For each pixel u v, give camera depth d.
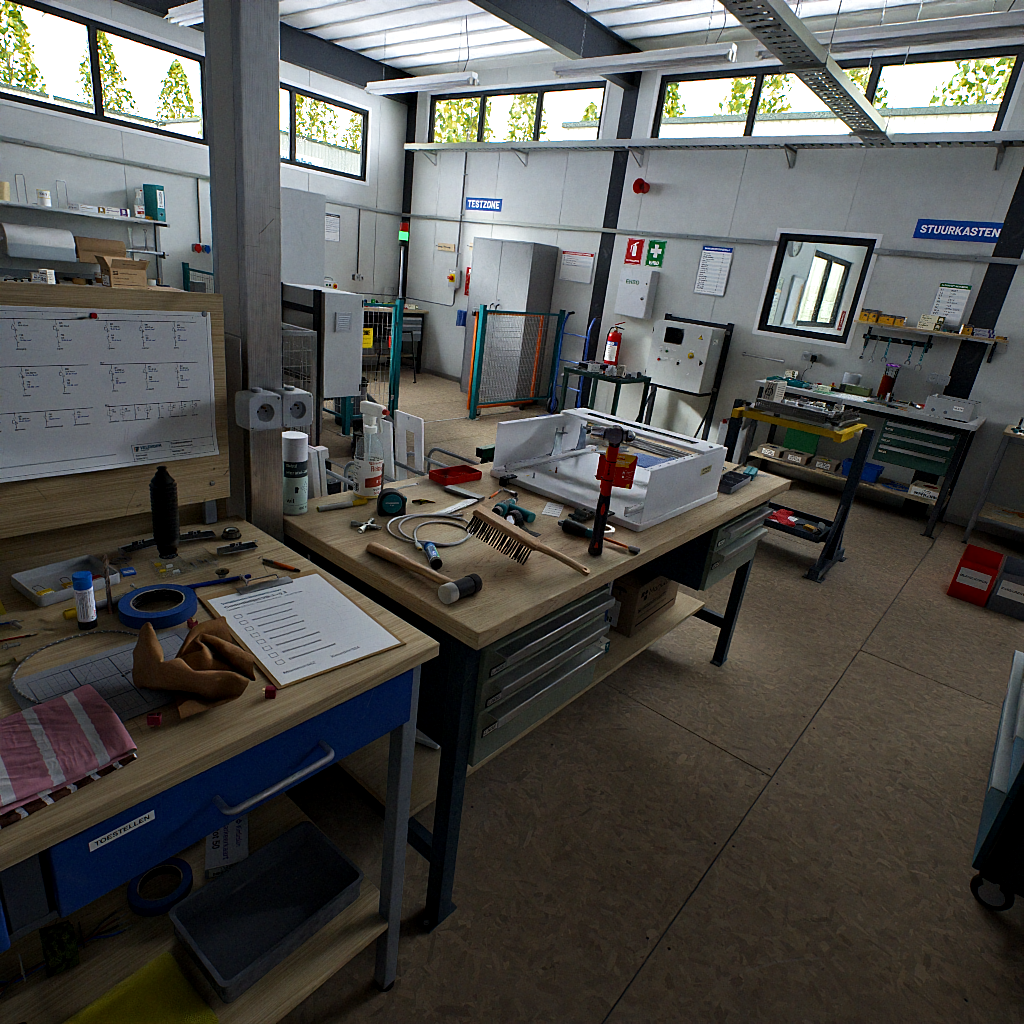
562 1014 1.396
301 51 6.936
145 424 1.263
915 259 5.089
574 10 5.376
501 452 2.111
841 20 4.940
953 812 2.125
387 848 1.256
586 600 1.580
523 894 1.653
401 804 1.213
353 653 1.044
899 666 2.978
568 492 1.968
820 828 1.988
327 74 7.211
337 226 7.996
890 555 4.364
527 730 1.911
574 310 7.210
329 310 3.651
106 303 1.148
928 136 4.666
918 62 4.866
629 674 2.646
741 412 3.905
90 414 1.183
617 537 1.728
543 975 1.468
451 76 6.018
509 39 6.287
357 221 8.193
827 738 2.411
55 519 1.196
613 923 1.608
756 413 3.848
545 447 2.295
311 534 1.508
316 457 1.721
